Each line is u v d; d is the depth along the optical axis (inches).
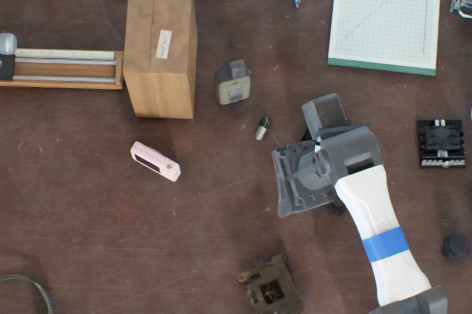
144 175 70.35
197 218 69.34
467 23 74.08
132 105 72.05
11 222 69.28
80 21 74.21
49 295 67.63
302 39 73.69
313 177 55.85
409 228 69.07
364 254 68.49
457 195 69.82
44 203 69.71
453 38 73.69
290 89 72.42
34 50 72.45
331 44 73.30
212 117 71.74
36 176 70.35
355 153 50.92
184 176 70.32
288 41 73.64
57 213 69.48
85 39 73.74
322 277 67.98
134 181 70.21
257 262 68.33
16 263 68.35
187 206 69.61
